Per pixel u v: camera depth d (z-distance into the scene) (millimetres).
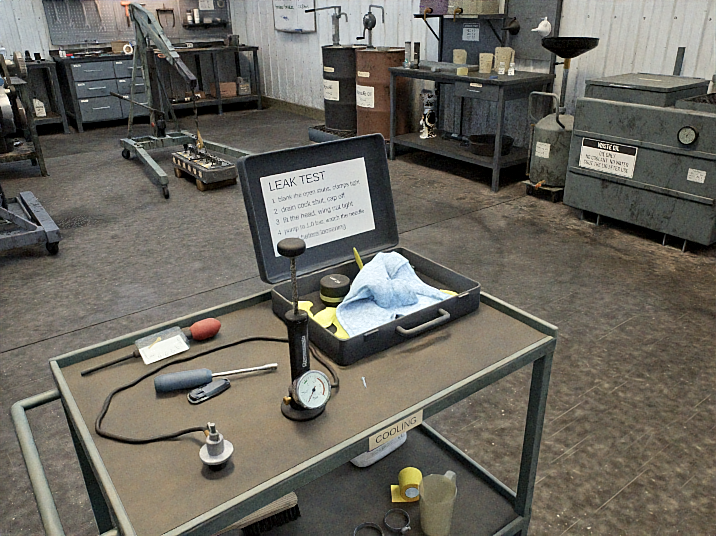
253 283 3355
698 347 2673
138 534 794
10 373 2570
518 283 3302
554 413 2265
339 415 1016
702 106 3370
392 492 1526
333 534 1409
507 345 1212
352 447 954
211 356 1192
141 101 7705
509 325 1286
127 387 1096
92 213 4528
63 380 1087
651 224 3758
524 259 3603
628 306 3037
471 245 3821
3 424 2257
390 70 5482
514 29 4959
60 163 5981
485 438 2142
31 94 7591
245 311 1363
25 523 1823
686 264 3499
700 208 3484
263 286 3318
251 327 1296
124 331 2885
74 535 1779
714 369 2514
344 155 1466
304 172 1404
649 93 3576
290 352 977
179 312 3054
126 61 7436
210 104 8304
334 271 1437
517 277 3373
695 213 3515
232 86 8577
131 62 7476
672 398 2338
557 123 4379
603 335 2781
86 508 1873
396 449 1673
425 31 5917
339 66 6180
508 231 4040
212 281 3388
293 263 915
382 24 6443
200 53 7953
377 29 6532
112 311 3075
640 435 2144
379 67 5695
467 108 5756
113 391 1077
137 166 5822
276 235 1377
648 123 3603
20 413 1050
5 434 2204
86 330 2899
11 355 2702
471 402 2335
